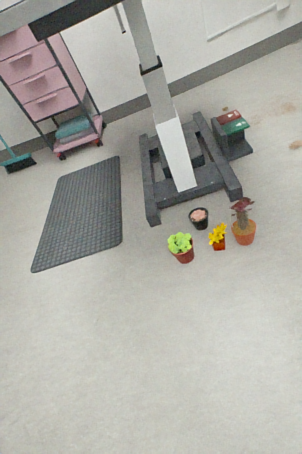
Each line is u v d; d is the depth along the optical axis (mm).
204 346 793
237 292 873
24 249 1475
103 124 2327
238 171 1308
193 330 836
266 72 1953
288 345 727
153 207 1215
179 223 1196
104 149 2057
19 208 1839
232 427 653
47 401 849
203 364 762
